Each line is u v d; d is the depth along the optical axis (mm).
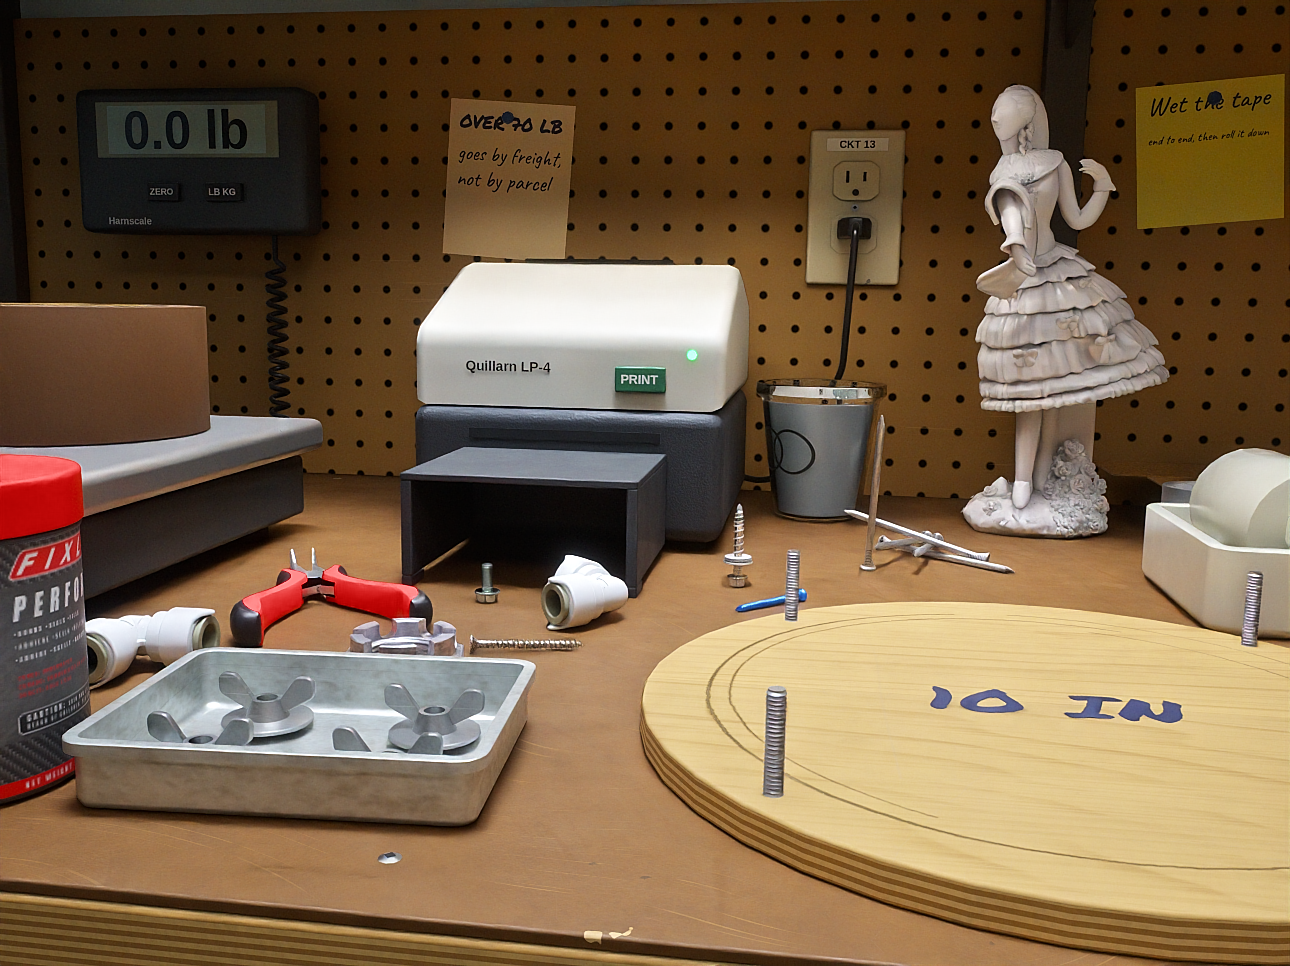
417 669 424
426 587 617
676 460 698
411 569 617
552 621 541
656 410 704
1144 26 851
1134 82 857
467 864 317
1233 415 881
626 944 282
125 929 301
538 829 339
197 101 909
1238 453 627
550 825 341
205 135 912
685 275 767
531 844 329
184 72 964
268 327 949
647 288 752
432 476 607
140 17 963
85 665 376
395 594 545
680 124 910
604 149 922
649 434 698
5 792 346
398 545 720
